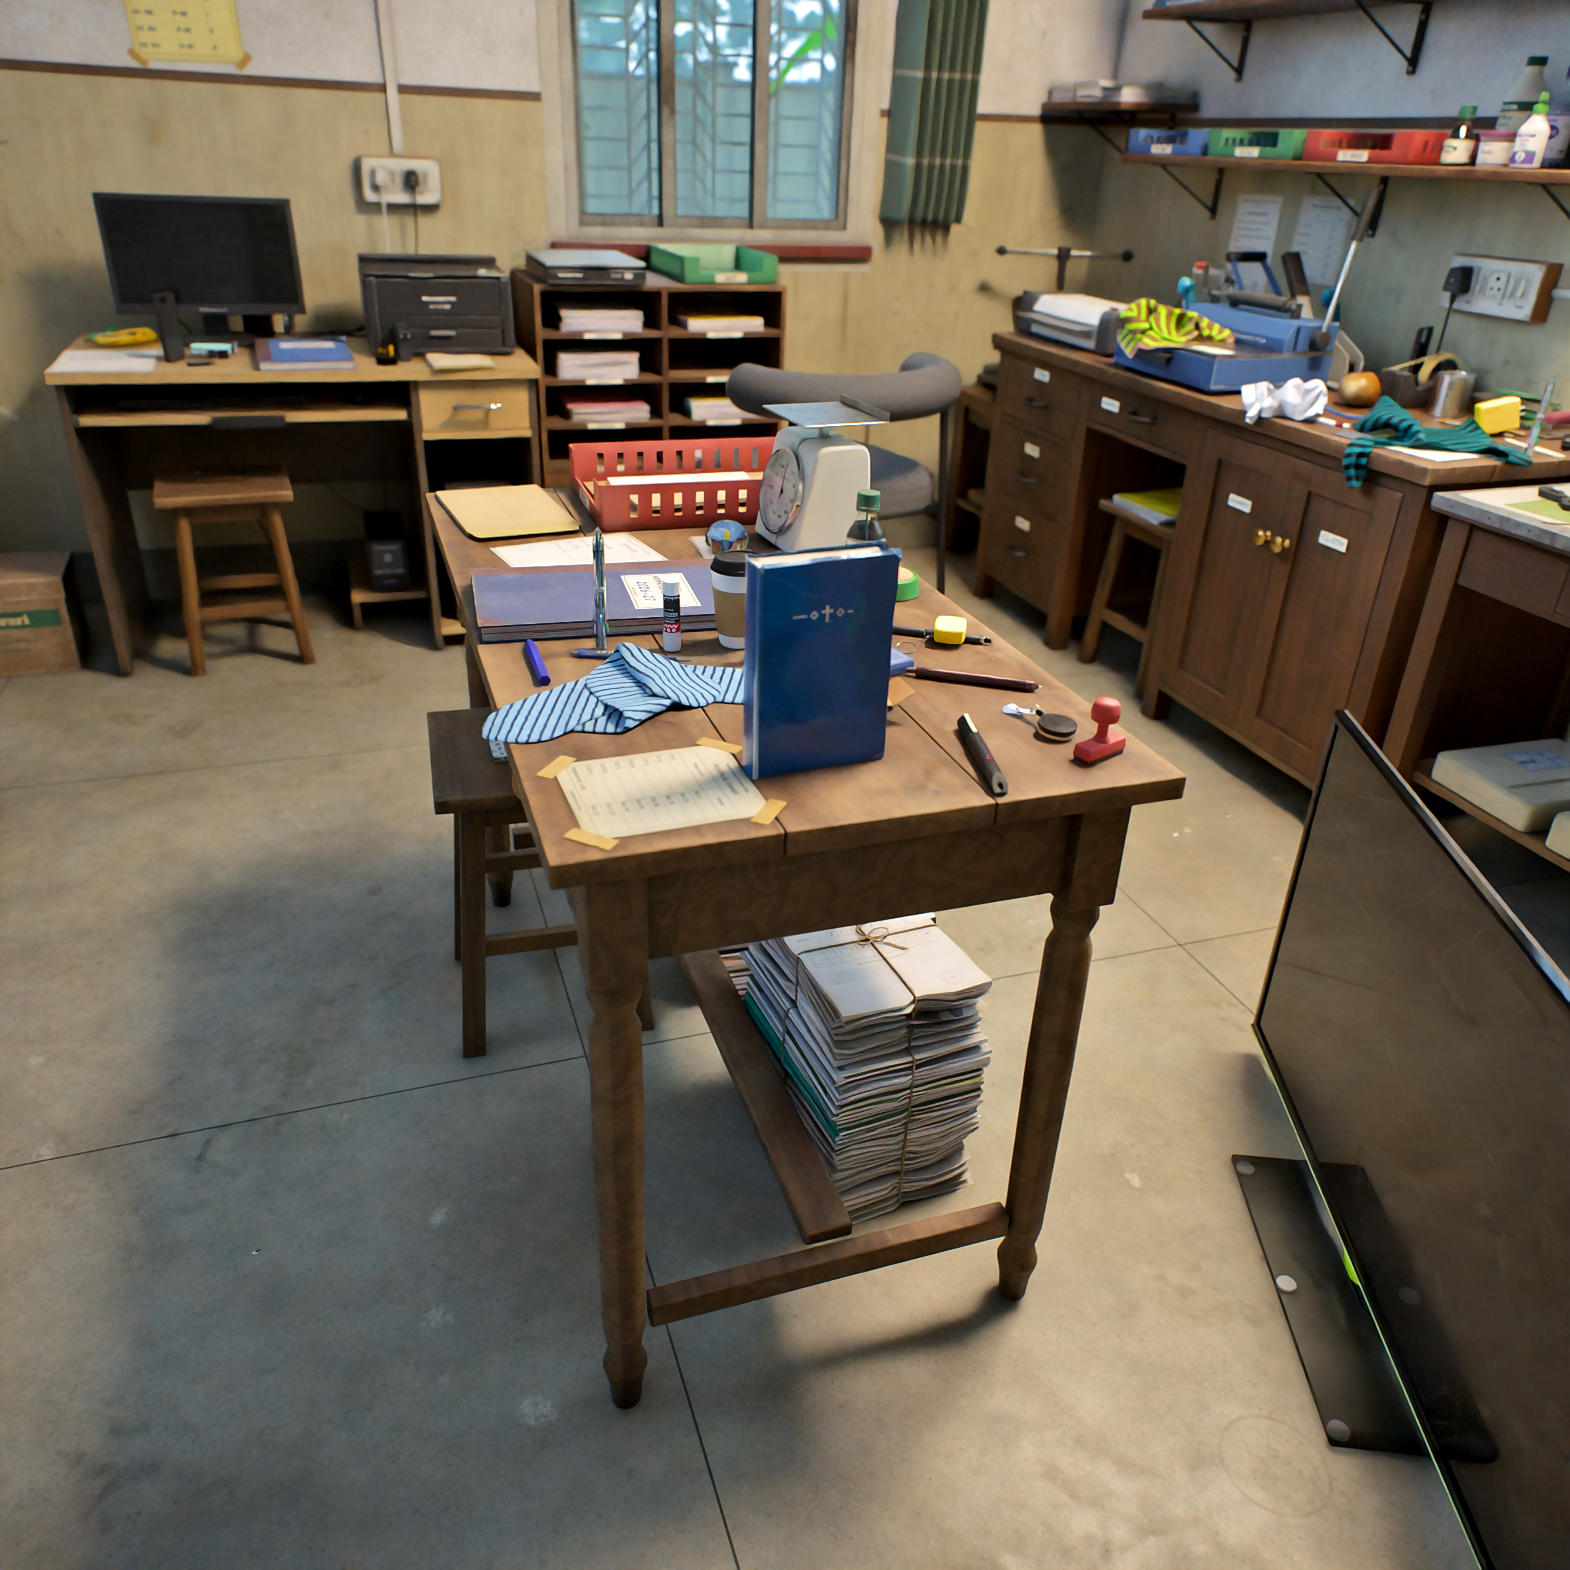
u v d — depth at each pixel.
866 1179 1.671
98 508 3.081
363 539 3.834
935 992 1.571
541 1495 1.338
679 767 1.186
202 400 3.072
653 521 1.880
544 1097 1.876
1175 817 2.733
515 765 1.184
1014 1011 2.102
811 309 3.965
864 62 3.691
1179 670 3.055
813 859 1.175
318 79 3.286
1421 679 2.368
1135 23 3.838
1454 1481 1.325
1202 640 2.970
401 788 2.725
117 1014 2.017
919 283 4.041
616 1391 1.415
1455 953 1.383
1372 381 2.715
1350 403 2.747
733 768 1.188
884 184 3.858
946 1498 1.351
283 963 2.151
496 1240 1.635
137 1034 1.975
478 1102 1.862
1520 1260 1.224
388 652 3.416
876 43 3.680
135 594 3.427
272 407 3.115
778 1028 1.724
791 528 1.773
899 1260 1.476
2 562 3.210
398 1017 2.032
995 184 3.979
